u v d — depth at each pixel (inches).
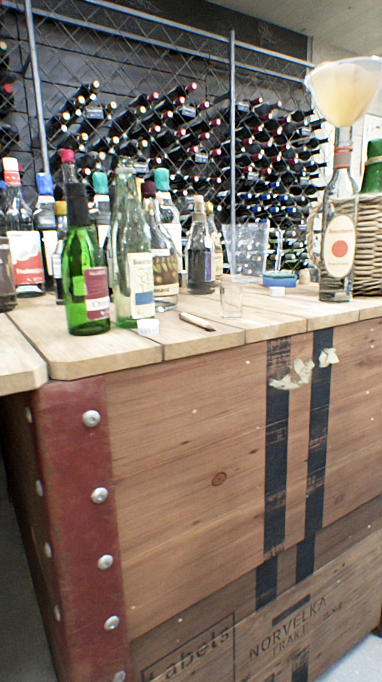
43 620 38.51
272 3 88.64
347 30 101.18
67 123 67.72
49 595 27.67
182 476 21.33
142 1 78.45
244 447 23.47
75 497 18.02
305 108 105.22
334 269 28.34
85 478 18.10
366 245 30.54
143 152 83.89
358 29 100.84
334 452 28.56
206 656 25.51
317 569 30.63
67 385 16.80
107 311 21.52
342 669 36.00
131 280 21.78
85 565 18.99
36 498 23.56
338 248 27.92
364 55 115.49
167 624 23.08
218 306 29.27
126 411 18.72
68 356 17.36
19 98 70.00
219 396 21.65
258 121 87.76
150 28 81.68
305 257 100.37
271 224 103.71
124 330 22.18
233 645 26.81
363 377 28.71
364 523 33.17
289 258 97.67
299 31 101.01
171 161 77.92
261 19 94.99
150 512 20.64
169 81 82.70
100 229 40.02
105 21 76.86
